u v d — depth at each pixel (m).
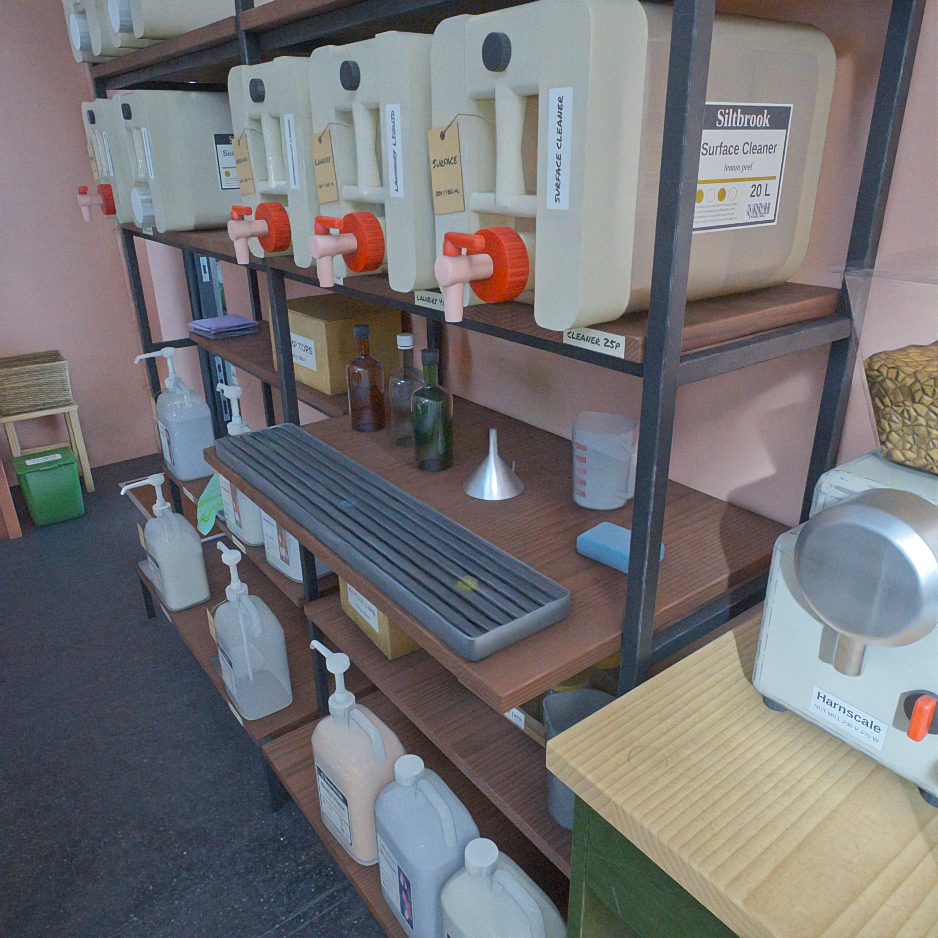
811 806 0.670
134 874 1.636
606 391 1.320
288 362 1.449
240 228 1.147
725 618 0.944
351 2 0.992
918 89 0.827
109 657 2.340
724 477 1.165
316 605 1.640
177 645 2.392
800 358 1.016
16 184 3.202
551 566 0.986
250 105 1.156
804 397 1.026
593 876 0.787
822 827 0.649
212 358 3.644
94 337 3.570
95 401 3.661
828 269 0.956
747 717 0.775
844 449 0.999
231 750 1.970
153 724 2.064
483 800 1.545
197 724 2.061
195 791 1.846
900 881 0.601
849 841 0.636
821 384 1.002
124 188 1.959
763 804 0.673
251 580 2.347
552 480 1.239
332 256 0.958
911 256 0.875
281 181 1.156
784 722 0.767
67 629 2.481
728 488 1.165
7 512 3.024
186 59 1.504
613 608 0.895
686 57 0.610
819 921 0.571
